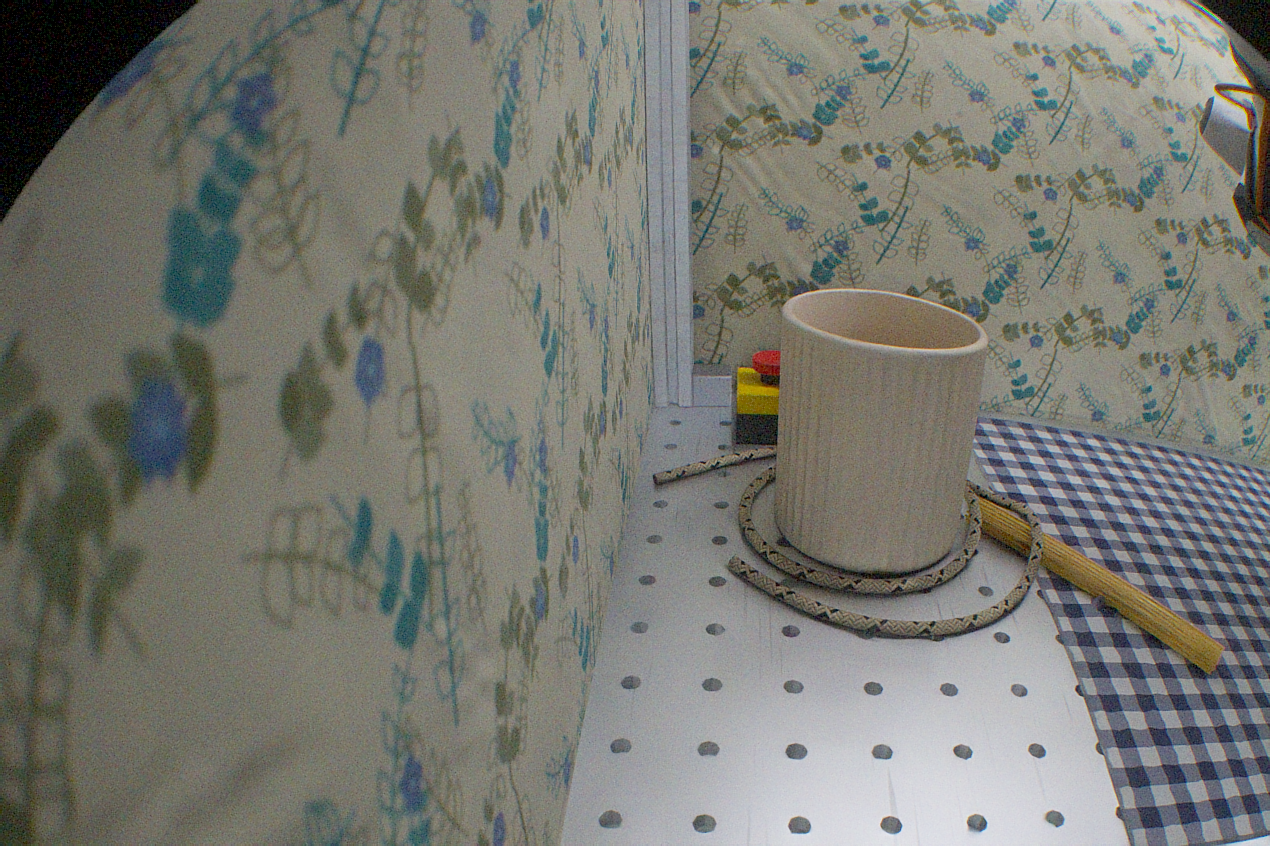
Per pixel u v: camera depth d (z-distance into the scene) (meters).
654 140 0.588
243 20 0.054
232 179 0.086
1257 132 0.271
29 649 0.061
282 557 0.134
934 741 0.448
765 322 0.756
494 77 0.199
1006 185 0.614
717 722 0.463
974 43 0.493
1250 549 0.614
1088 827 0.393
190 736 0.103
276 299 0.116
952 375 0.464
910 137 0.594
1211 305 0.651
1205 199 0.551
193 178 0.074
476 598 0.261
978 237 0.662
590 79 0.341
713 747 0.454
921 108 0.567
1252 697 0.461
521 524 0.314
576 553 0.430
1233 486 0.715
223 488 0.110
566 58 0.282
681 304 0.709
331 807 0.155
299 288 0.123
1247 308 0.636
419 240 0.178
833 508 0.543
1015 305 0.710
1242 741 0.429
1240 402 0.730
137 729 0.088
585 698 0.469
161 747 0.094
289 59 0.082
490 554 0.275
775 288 0.728
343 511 0.159
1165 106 0.474
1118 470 0.713
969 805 0.411
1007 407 0.795
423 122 0.158
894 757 0.440
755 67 0.554
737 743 0.450
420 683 0.212
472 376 0.239
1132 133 0.523
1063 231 0.638
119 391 0.075
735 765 0.438
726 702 0.475
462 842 0.246
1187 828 0.382
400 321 0.176
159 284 0.077
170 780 0.096
